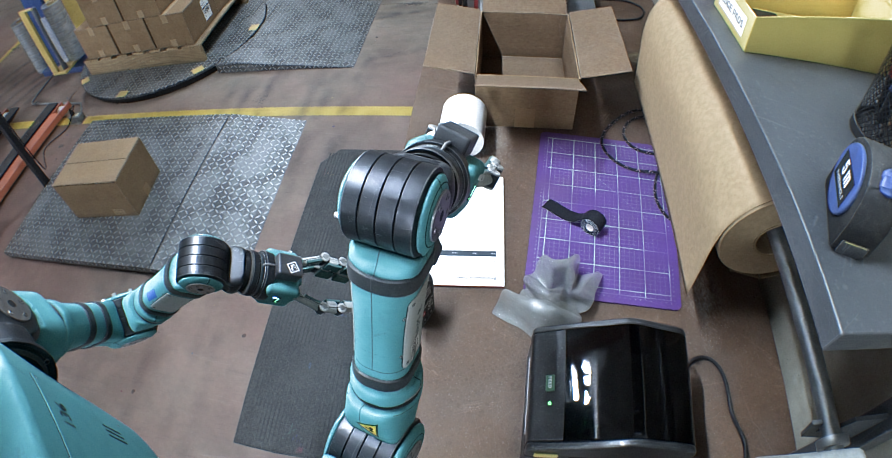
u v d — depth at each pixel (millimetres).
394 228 328
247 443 1611
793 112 379
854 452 266
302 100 2796
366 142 2531
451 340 864
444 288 931
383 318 384
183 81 2947
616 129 1178
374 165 336
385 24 3286
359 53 3069
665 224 988
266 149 2522
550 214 1021
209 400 1716
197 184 2346
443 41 1152
